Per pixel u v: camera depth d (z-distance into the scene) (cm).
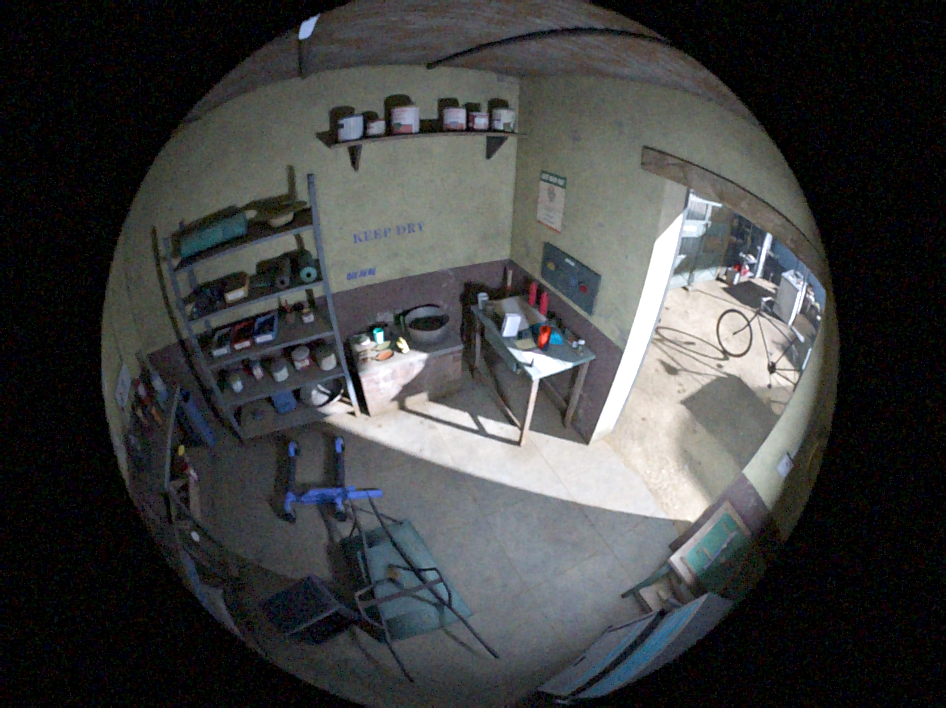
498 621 157.3
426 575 162.7
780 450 101.9
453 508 222.8
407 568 165.4
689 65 49.0
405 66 171.9
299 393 285.5
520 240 284.4
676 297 473.3
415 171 228.2
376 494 219.2
